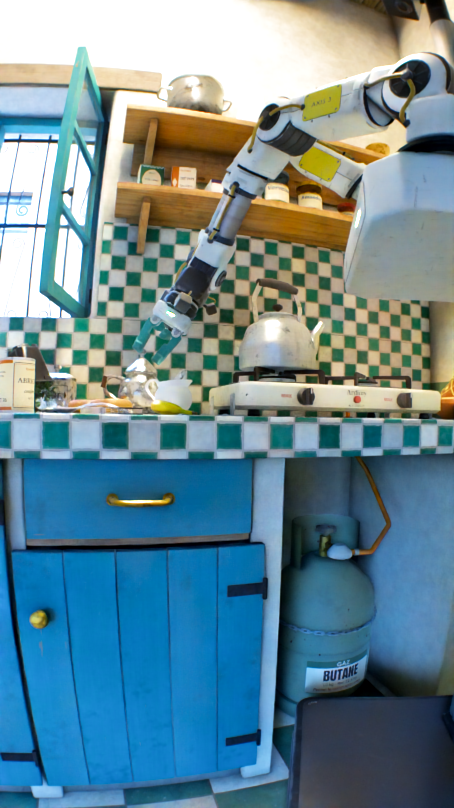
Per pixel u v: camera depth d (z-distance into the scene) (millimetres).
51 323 1255
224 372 1410
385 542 1315
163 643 783
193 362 1381
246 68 1425
